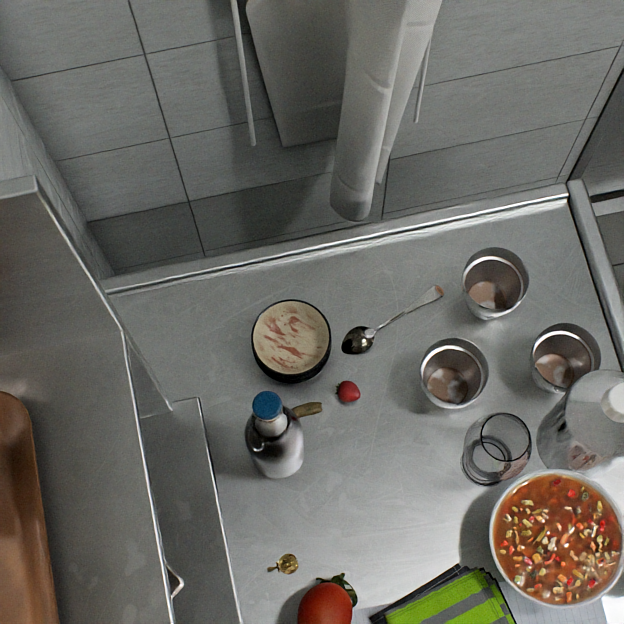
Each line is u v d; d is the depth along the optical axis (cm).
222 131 139.2
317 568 115.0
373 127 115.9
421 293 124.4
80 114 127.8
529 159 169.4
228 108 134.0
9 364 86.2
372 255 126.0
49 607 78.2
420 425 119.6
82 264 72.6
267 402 96.9
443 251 126.0
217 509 112.0
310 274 125.4
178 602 109.1
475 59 135.9
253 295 124.7
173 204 156.6
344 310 123.9
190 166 146.5
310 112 138.7
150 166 144.0
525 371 121.3
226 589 109.5
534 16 129.2
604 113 158.4
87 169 141.0
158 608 80.2
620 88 151.8
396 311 123.8
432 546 115.5
